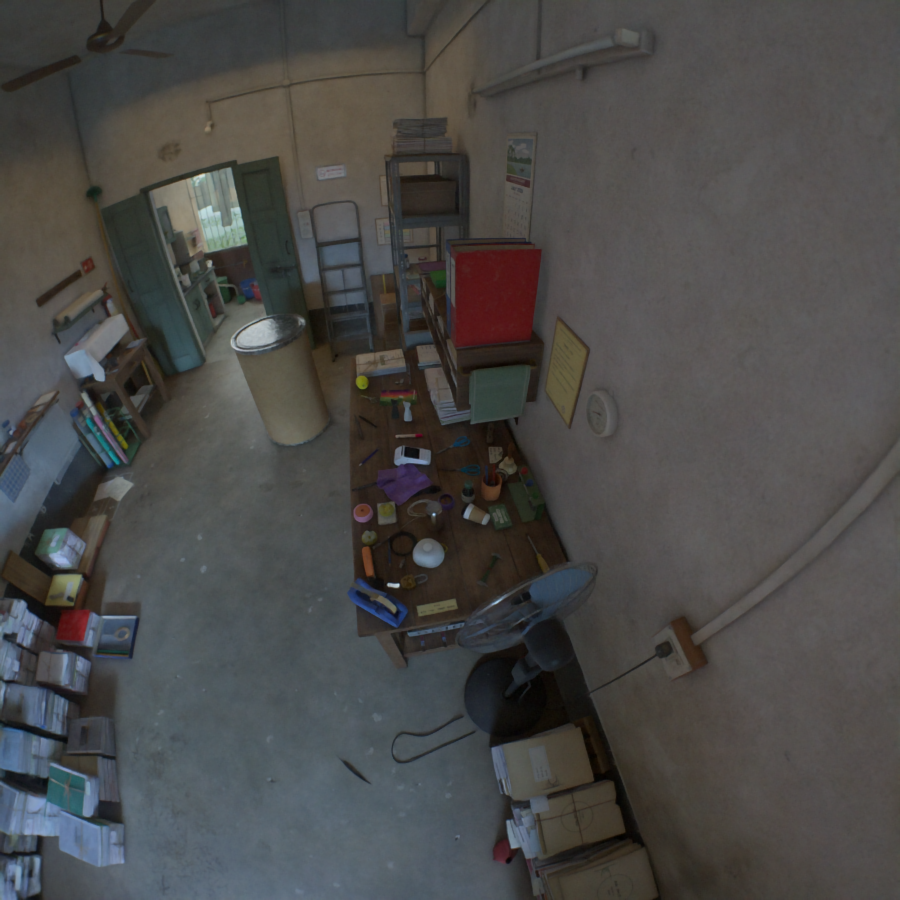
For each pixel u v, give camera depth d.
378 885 0.901
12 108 0.940
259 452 2.831
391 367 2.253
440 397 1.848
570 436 1.242
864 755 0.232
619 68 0.561
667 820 0.685
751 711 0.492
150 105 1.940
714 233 0.509
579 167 0.849
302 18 1.850
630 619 0.960
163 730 1.287
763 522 0.508
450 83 1.812
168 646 1.644
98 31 0.630
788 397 0.439
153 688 1.444
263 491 2.538
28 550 1.575
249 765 1.258
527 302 1.223
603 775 1.128
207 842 0.910
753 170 0.387
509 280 1.152
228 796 1.118
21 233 1.471
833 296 0.331
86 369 2.301
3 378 1.488
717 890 0.396
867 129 0.190
